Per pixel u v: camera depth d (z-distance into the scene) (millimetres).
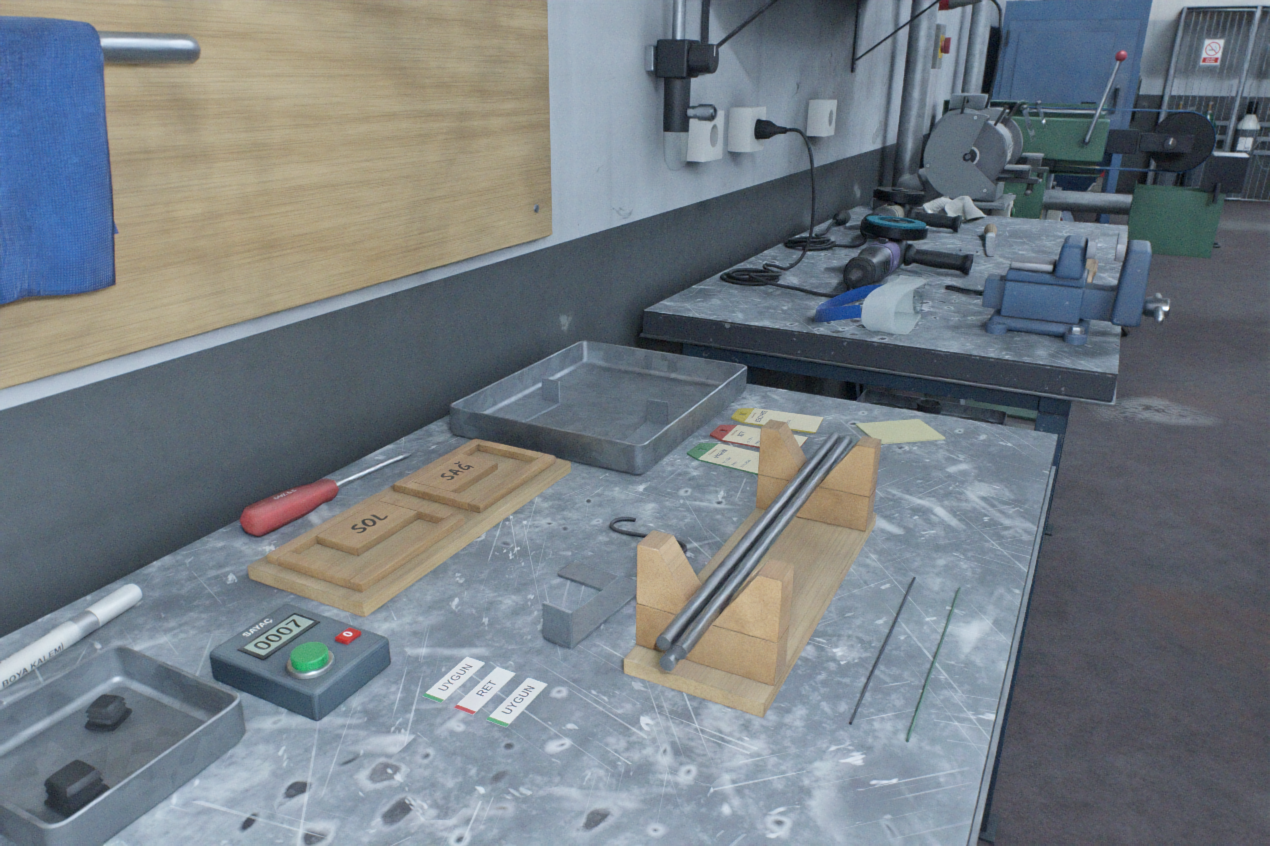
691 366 1191
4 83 529
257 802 513
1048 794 1690
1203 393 3799
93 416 722
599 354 1249
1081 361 1270
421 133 971
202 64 730
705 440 1015
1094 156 3258
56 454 700
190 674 571
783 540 778
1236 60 9235
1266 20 9028
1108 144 3244
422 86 960
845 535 787
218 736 538
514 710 585
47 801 503
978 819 560
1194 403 3684
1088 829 1613
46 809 502
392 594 709
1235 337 4604
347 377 965
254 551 776
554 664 634
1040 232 2271
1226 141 9000
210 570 746
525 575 744
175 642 653
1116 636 2163
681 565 613
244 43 761
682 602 605
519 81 1109
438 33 967
